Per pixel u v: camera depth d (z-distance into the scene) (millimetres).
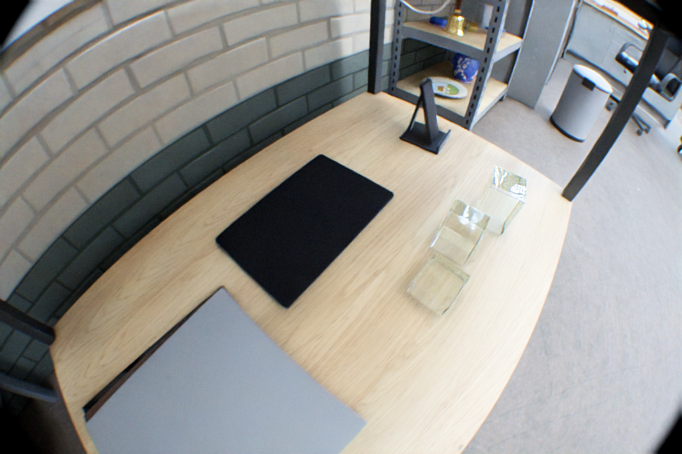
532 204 520
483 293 408
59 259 403
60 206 366
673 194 879
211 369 327
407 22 864
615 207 799
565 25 768
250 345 351
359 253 459
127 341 353
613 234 719
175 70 439
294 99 757
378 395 326
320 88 807
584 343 514
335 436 279
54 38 193
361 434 294
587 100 871
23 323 247
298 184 538
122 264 443
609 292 589
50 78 230
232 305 386
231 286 424
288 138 650
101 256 509
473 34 832
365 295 415
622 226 740
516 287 410
